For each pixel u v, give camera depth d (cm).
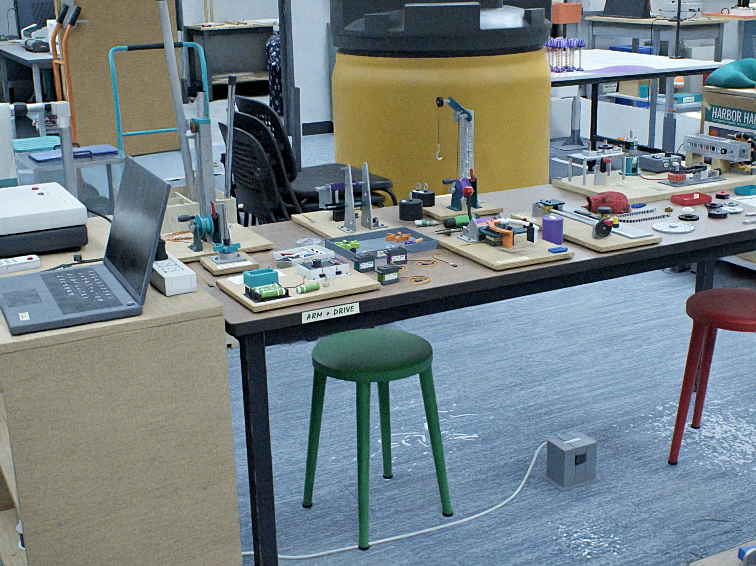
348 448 309.5
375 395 346.3
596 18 787.0
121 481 183.5
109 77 755.4
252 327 194.4
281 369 370.2
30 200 223.5
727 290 298.3
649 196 276.5
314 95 850.3
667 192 279.6
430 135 428.0
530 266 223.1
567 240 242.4
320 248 238.0
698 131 700.2
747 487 280.9
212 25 1055.6
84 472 179.9
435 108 424.5
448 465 297.6
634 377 355.4
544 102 449.2
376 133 436.9
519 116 435.8
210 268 222.7
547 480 287.1
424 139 428.9
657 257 243.0
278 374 365.8
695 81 989.3
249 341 199.3
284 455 306.1
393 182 438.8
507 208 274.2
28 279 195.8
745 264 438.3
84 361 174.9
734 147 302.3
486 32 418.2
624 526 263.6
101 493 182.4
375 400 342.4
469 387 350.8
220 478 192.4
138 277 181.8
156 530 189.1
